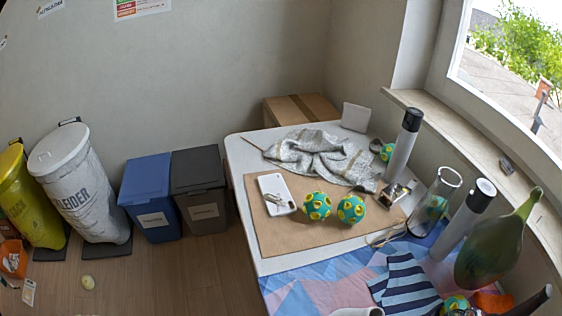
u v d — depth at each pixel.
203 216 1.306
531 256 0.408
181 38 1.067
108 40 0.915
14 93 0.746
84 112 1.073
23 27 0.561
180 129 1.377
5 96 0.702
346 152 0.824
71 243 1.216
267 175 0.767
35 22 0.608
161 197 1.113
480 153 0.631
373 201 0.717
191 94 1.272
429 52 0.874
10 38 0.520
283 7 1.130
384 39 0.888
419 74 0.932
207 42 1.128
